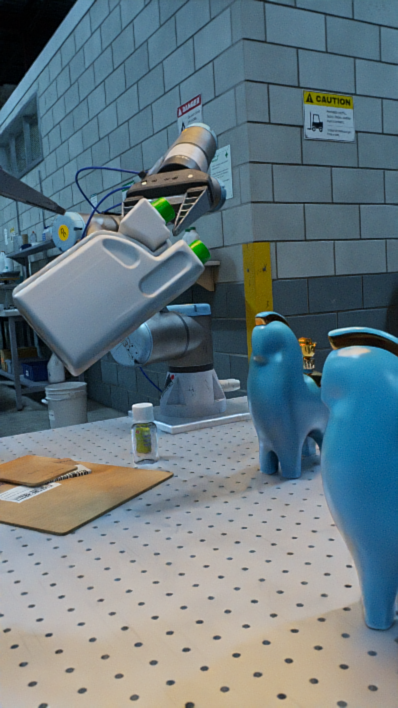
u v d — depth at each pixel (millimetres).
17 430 4667
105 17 4554
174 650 424
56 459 924
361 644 417
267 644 429
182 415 1122
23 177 7158
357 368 422
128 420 1192
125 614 475
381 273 3638
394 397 412
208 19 3324
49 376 5714
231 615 464
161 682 390
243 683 384
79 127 5300
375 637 424
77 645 437
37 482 789
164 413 1149
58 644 440
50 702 377
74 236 1083
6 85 9831
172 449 956
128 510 706
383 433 412
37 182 6655
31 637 451
